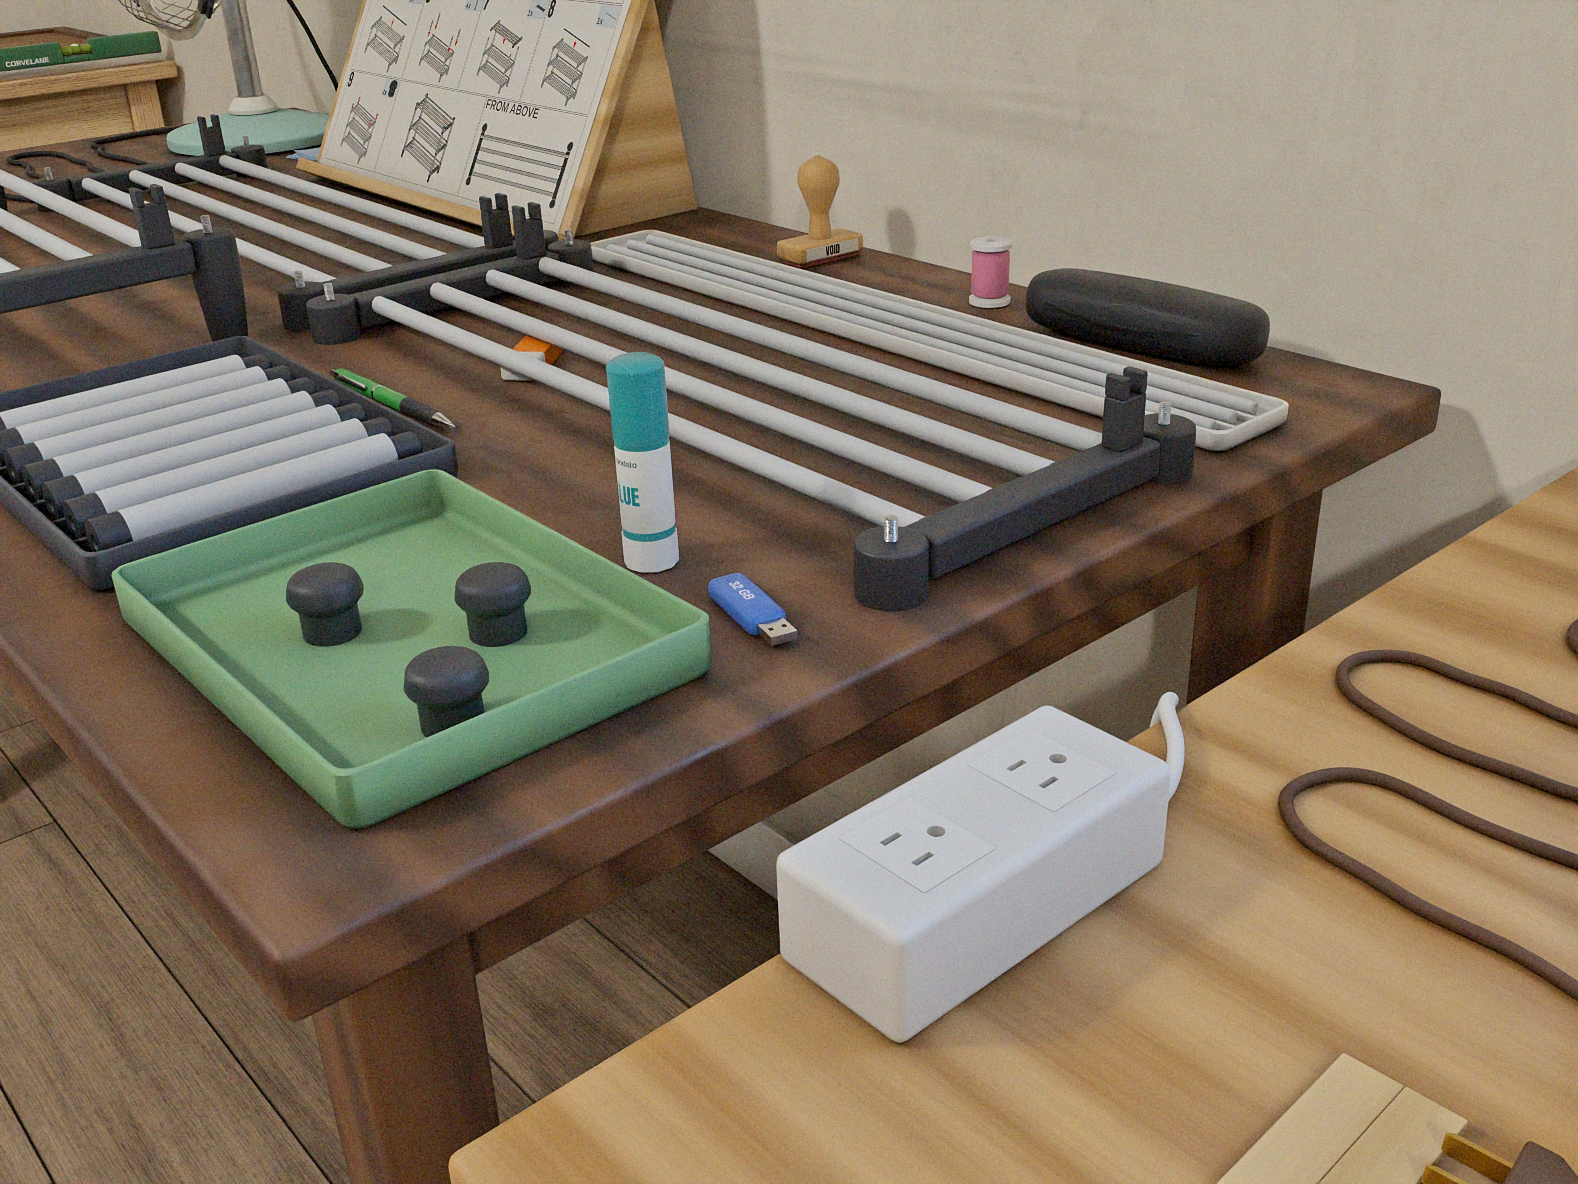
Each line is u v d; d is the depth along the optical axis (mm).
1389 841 491
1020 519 684
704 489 768
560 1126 396
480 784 539
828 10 1161
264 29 1928
